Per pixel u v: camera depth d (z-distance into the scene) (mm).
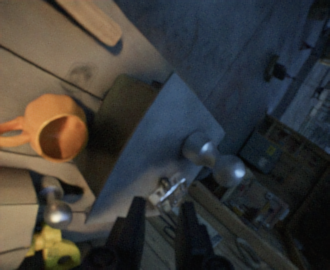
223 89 2186
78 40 227
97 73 286
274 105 4420
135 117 264
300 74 4692
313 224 3722
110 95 305
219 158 308
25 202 226
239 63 2055
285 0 1858
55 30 201
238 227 1670
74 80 263
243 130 3714
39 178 316
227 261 59
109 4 224
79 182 411
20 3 171
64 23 203
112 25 197
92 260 52
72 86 267
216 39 1517
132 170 271
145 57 334
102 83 307
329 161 3560
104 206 271
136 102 268
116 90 298
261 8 1640
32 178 303
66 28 207
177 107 256
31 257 404
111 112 295
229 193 2013
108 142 288
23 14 176
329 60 5263
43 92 236
